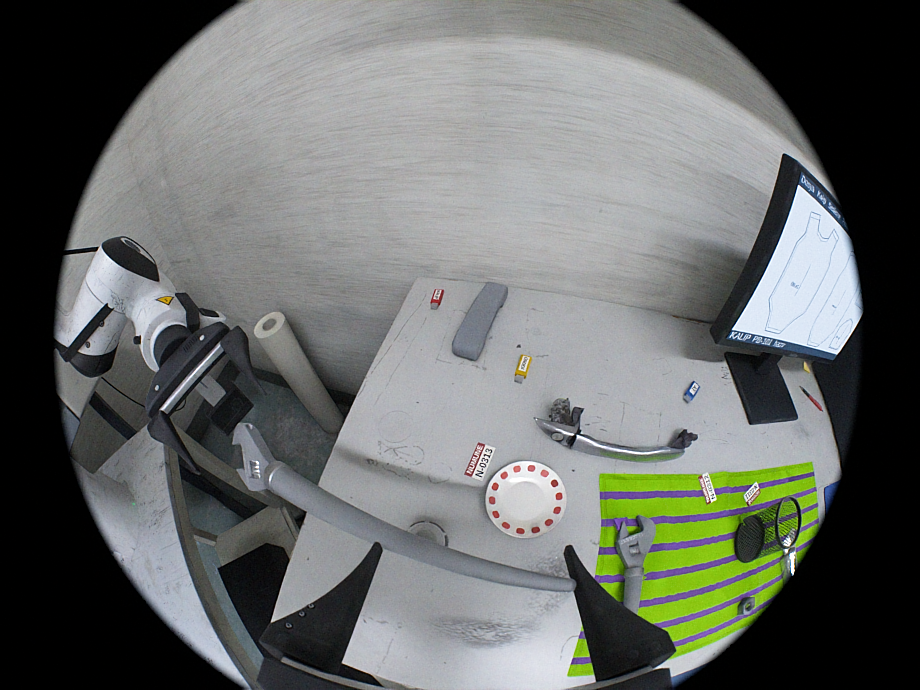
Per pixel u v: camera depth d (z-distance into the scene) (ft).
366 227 1.946
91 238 1.206
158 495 0.865
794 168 0.403
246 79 1.072
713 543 0.784
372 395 1.462
